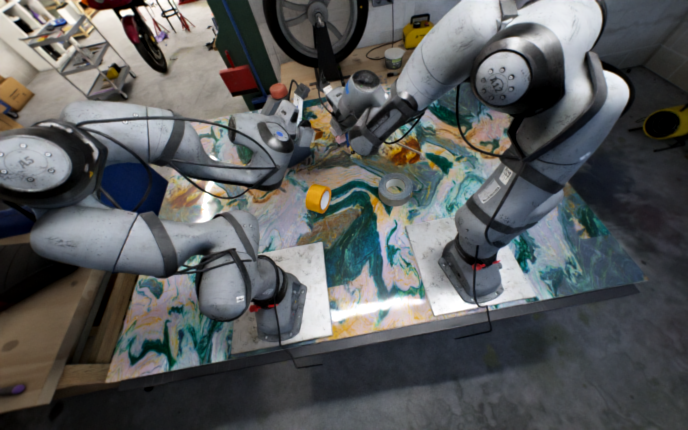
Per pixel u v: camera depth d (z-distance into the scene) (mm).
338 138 901
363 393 1337
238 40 1843
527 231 882
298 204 1054
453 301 771
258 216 1042
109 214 407
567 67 294
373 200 1024
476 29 352
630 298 1444
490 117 1214
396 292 817
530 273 804
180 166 502
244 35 1823
